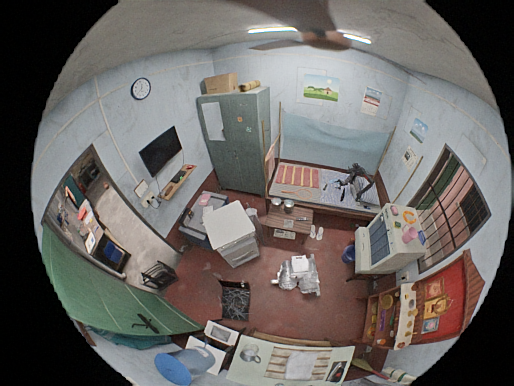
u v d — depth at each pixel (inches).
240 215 59.60
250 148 81.76
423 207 49.04
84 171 105.55
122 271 58.95
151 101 40.98
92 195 110.48
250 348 24.51
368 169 94.31
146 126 43.05
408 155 55.08
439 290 16.30
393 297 37.04
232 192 115.30
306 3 4.19
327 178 95.57
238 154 86.88
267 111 79.63
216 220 57.71
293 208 79.82
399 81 46.95
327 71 59.87
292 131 92.00
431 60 12.49
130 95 30.07
